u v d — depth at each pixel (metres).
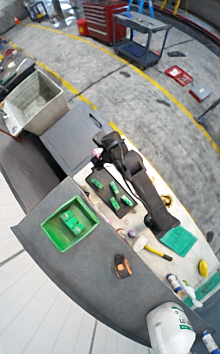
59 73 1.916
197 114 1.661
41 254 0.435
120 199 0.822
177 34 1.769
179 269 0.760
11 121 0.982
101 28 1.460
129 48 1.627
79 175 0.856
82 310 0.367
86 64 1.880
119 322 0.391
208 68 1.671
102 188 0.835
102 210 0.832
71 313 0.321
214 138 1.627
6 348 0.084
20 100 1.179
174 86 1.721
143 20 0.945
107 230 0.419
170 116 1.707
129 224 0.813
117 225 0.819
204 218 1.591
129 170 0.351
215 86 1.648
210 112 1.555
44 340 0.169
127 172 0.348
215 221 1.568
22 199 0.608
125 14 0.939
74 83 1.870
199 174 1.632
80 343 0.222
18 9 1.793
